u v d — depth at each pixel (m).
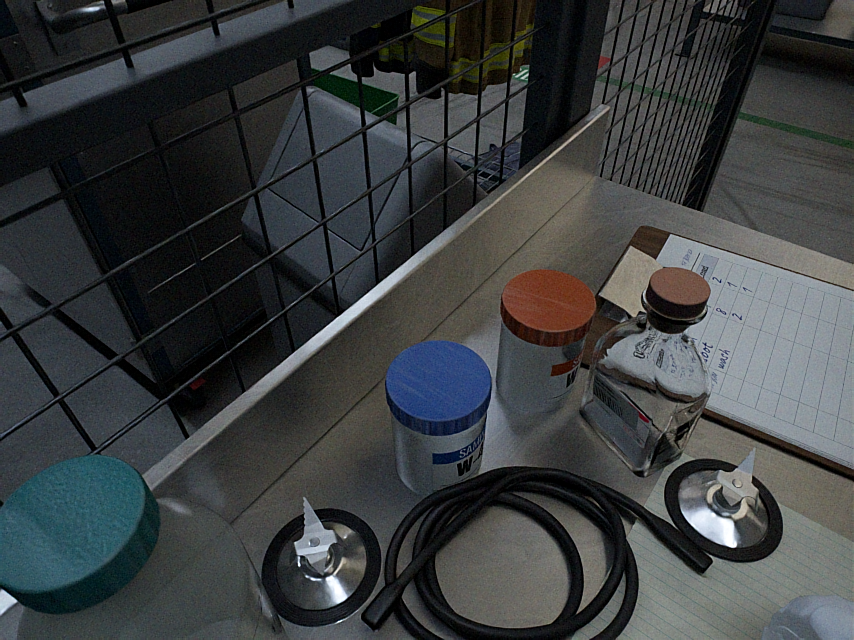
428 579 0.390
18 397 1.650
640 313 0.561
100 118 0.260
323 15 0.335
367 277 0.944
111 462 0.221
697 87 3.045
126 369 1.720
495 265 0.614
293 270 1.052
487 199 0.556
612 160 2.535
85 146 0.260
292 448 0.448
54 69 0.249
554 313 0.435
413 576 0.383
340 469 0.457
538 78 0.601
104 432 1.566
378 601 0.369
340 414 0.485
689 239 0.653
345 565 0.396
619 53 3.369
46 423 1.587
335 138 1.006
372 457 0.464
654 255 0.634
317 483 0.448
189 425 1.580
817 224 2.201
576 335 0.432
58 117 0.247
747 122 2.772
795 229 2.180
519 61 1.657
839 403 0.492
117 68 0.276
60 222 1.156
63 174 1.052
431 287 0.520
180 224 1.293
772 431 0.473
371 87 2.190
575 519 0.427
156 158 1.183
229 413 0.383
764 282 0.600
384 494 0.441
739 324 0.558
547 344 0.432
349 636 0.372
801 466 0.456
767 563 0.402
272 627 0.296
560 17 0.563
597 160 0.733
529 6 1.562
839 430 0.473
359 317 0.448
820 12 3.008
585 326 0.431
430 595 0.377
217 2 1.149
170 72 0.277
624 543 0.398
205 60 0.289
